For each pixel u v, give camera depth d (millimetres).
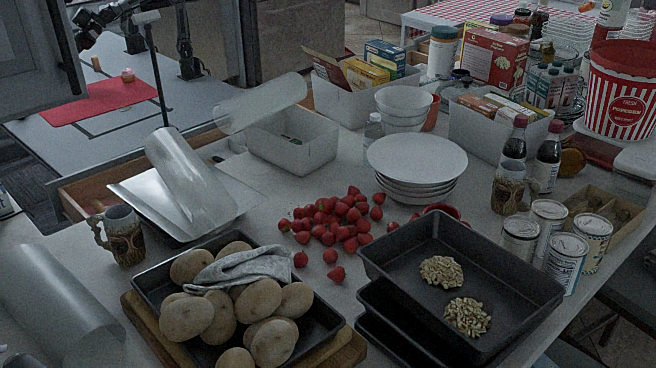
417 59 2582
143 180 1364
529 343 1012
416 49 2696
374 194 1377
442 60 2016
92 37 2205
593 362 1328
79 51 2236
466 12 3549
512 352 995
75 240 1277
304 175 1504
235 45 4151
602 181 1477
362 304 1098
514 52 1905
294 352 937
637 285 1545
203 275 994
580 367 1308
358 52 5015
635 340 2169
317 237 1267
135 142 1948
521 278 998
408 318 1016
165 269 1073
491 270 1049
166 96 2286
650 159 1332
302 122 1642
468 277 1044
